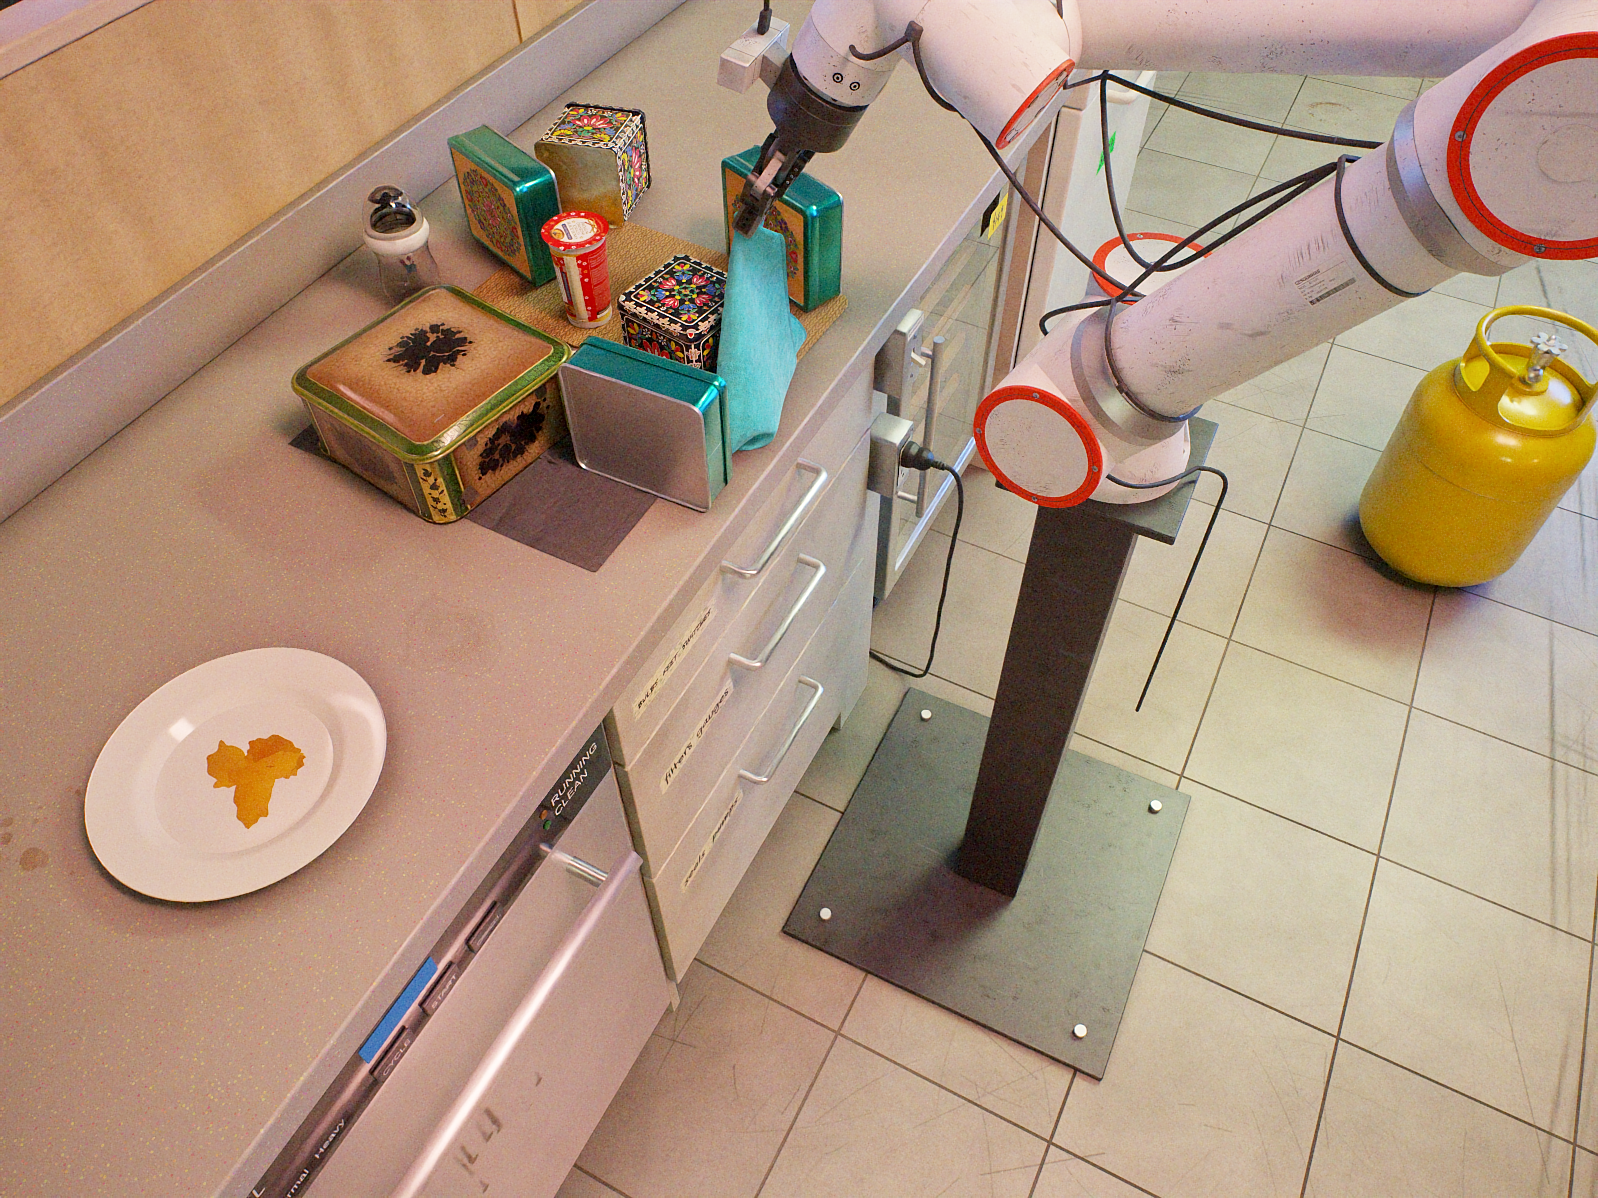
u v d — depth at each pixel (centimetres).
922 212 141.8
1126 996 170.1
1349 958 174.7
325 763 91.3
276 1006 79.3
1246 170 318.5
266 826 87.7
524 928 105.1
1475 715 202.9
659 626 102.5
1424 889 181.8
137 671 97.7
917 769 195.1
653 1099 162.2
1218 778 195.1
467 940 94.8
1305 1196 153.6
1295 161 321.6
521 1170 127.9
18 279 104.1
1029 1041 166.0
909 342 138.6
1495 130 58.0
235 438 116.3
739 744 145.3
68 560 105.8
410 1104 96.8
